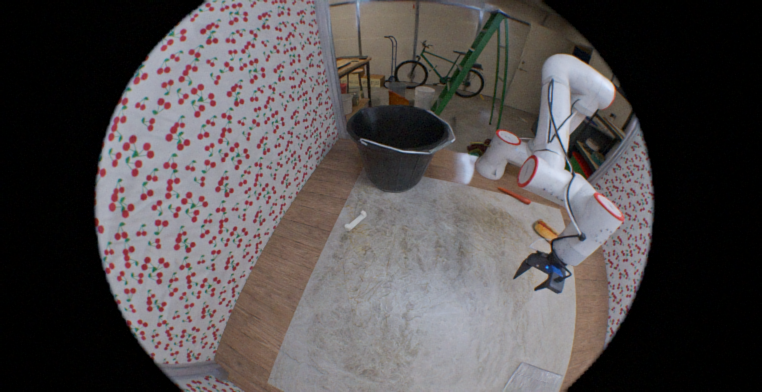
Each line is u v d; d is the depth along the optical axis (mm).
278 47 358
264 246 575
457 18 2016
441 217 626
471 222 609
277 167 557
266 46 321
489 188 705
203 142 287
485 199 668
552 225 577
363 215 619
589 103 243
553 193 261
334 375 340
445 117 2465
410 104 2744
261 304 456
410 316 439
